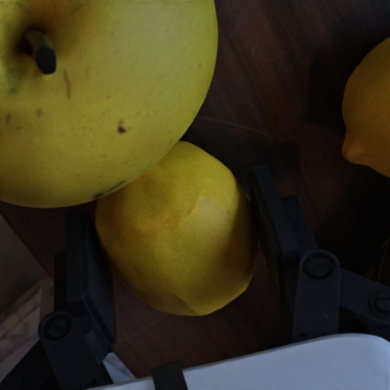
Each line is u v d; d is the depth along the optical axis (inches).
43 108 4.55
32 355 6.09
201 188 6.64
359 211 9.27
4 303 44.02
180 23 4.87
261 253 9.32
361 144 7.13
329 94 8.17
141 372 10.15
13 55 4.65
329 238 9.42
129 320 9.52
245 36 7.56
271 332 10.21
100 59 4.55
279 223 6.39
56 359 5.75
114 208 6.76
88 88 4.60
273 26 7.55
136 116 4.94
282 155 8.52
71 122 4.68
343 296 5.88
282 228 6.33
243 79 7.86
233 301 9.70
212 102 7.94
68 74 4.51
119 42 4.57
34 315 37.86
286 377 4.81
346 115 7.36
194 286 6.89
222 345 10.16
